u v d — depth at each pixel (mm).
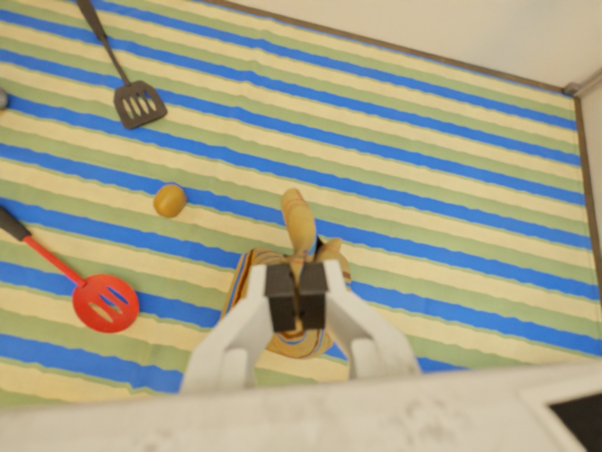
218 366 60
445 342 394
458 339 397
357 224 436
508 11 467
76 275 362
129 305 362
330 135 482
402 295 409
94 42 494
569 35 481
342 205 443
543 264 445
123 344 355
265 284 83
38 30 491
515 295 425
